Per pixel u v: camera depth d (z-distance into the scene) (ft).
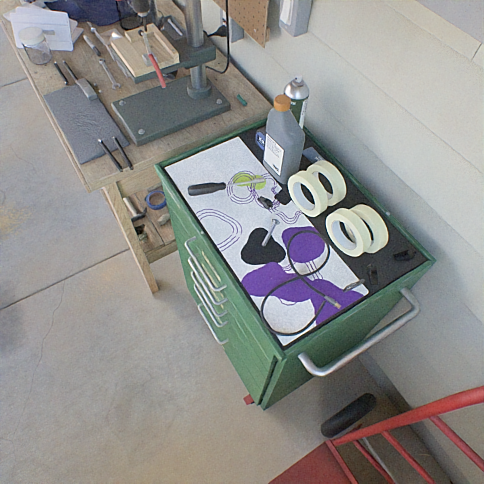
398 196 3.347
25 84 8.904
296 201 3.306
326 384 5.561
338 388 5.534
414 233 3.361
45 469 4.972
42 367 5.631
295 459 5.067
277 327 2.775
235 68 4.592
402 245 3.157
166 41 3.497
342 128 3.606
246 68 4.611
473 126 2.451
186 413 5.337
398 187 3.306
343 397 5.472
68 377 5.563
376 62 2.888
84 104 4.200
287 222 3.248
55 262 6.525
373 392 5.512
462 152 2.587
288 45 3.728
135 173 3.881
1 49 9.582
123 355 5.736
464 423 3.992
